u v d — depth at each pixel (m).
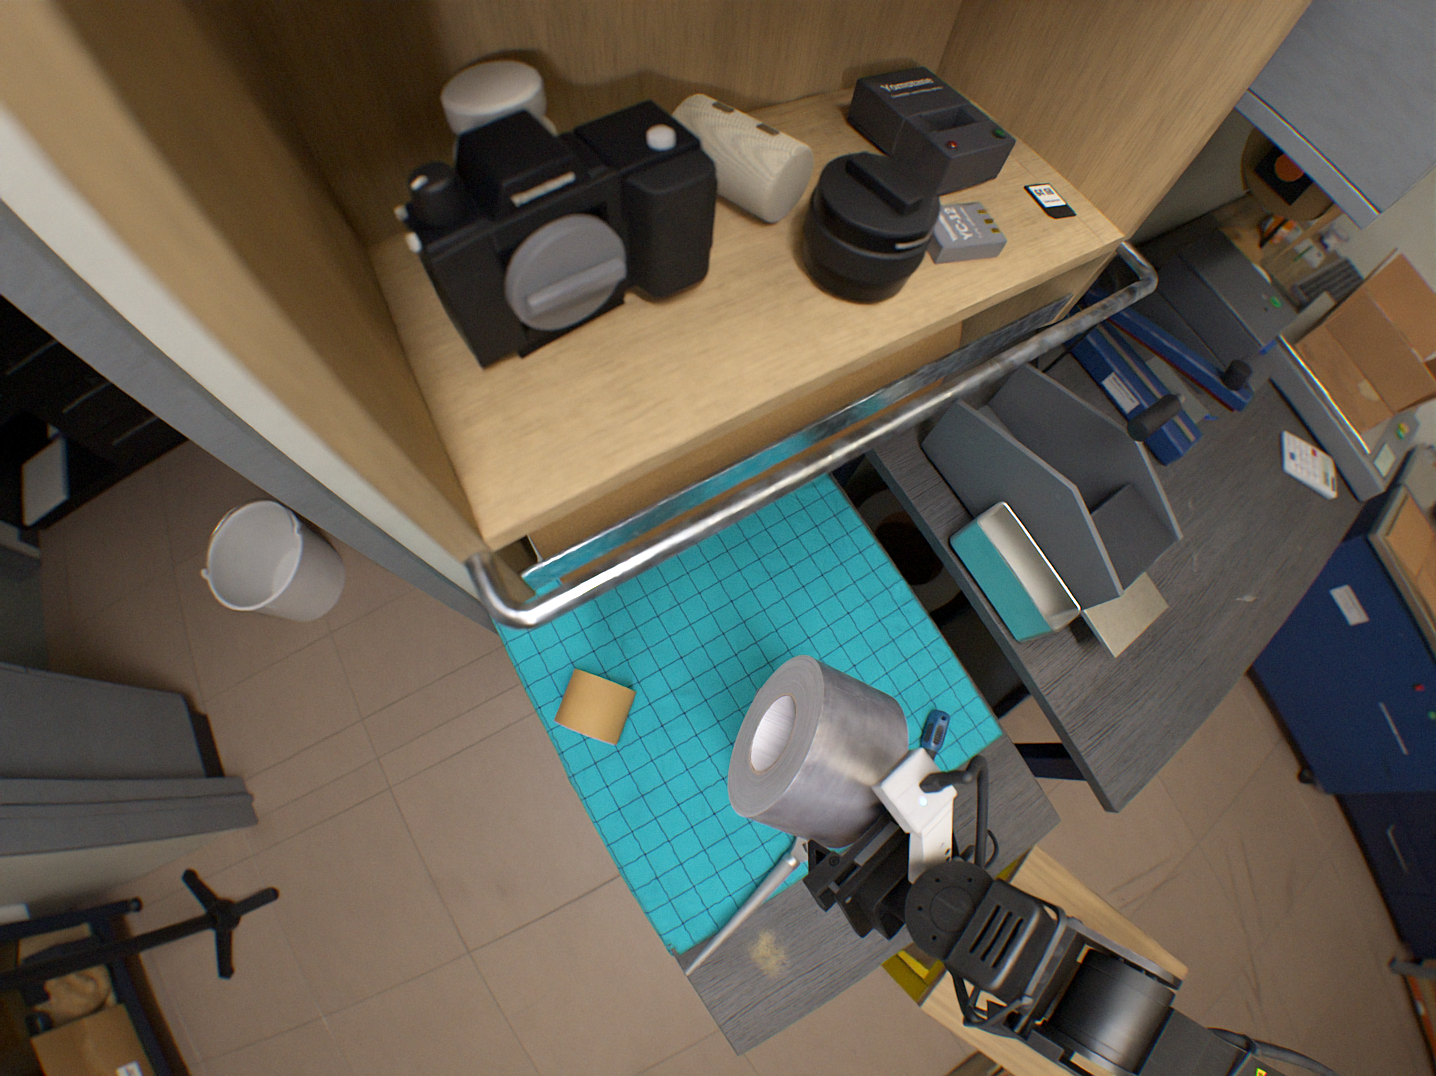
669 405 0.265
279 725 1.468
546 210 0.207
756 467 0.350
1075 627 0.776
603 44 0.267
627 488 0.408
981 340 0.373
